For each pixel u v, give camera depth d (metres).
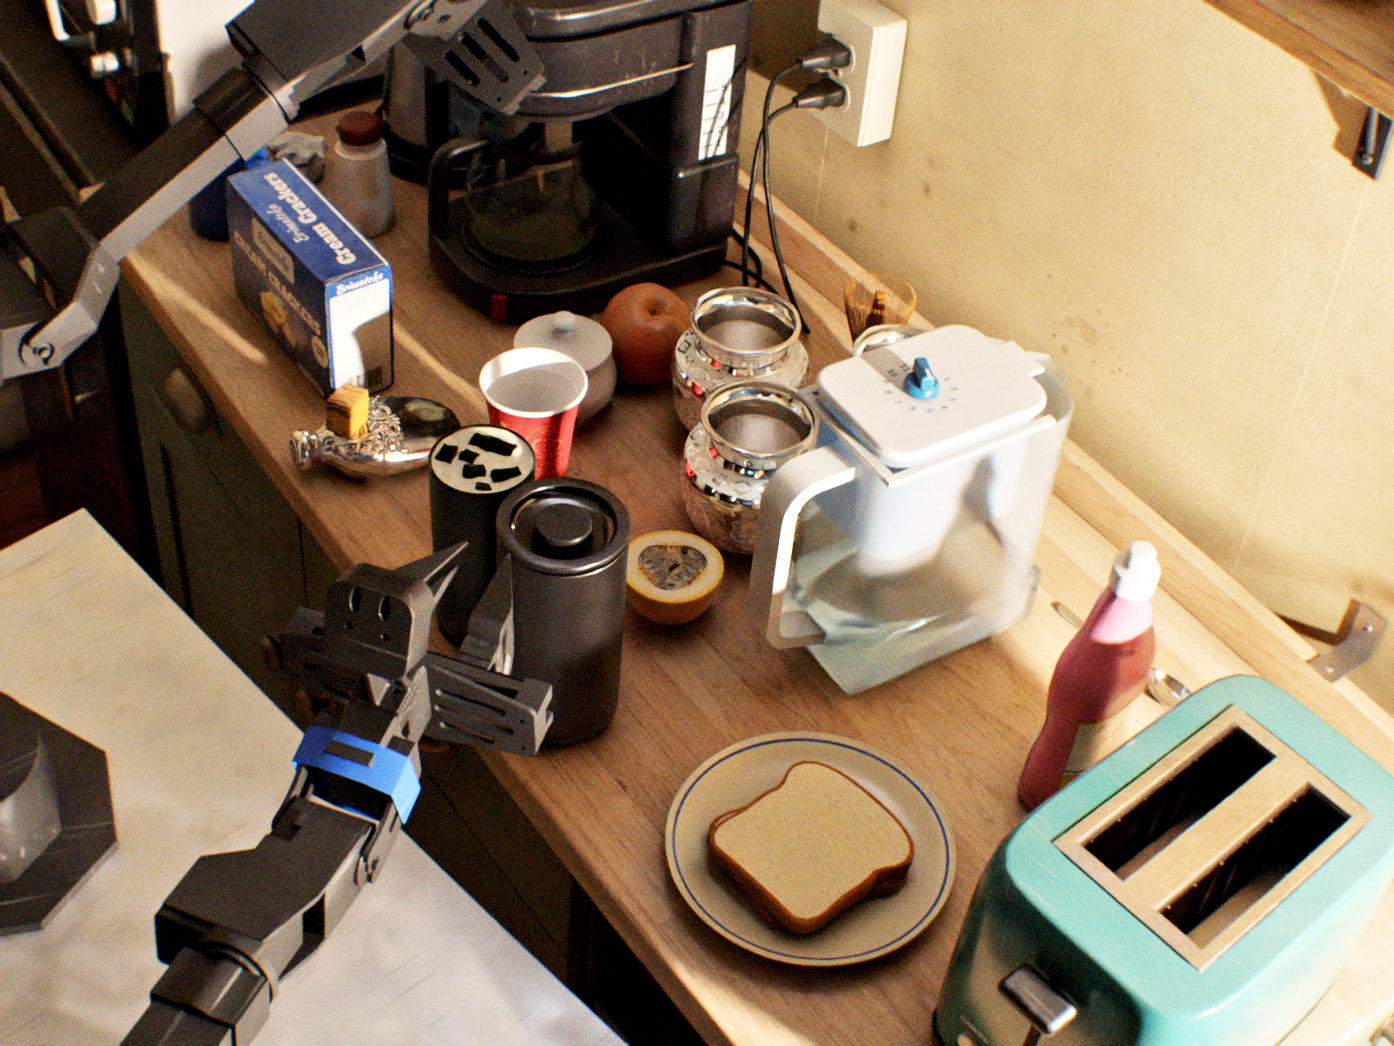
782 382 1.432
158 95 1.769
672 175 1.570
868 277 1.609
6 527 2.593
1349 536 1.282
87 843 1.252
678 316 1.514
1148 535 1.402
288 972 0.875
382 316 1.469
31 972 1.179
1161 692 1.325
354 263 1.439
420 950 1.223
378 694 0.943
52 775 1.270
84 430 2.130
